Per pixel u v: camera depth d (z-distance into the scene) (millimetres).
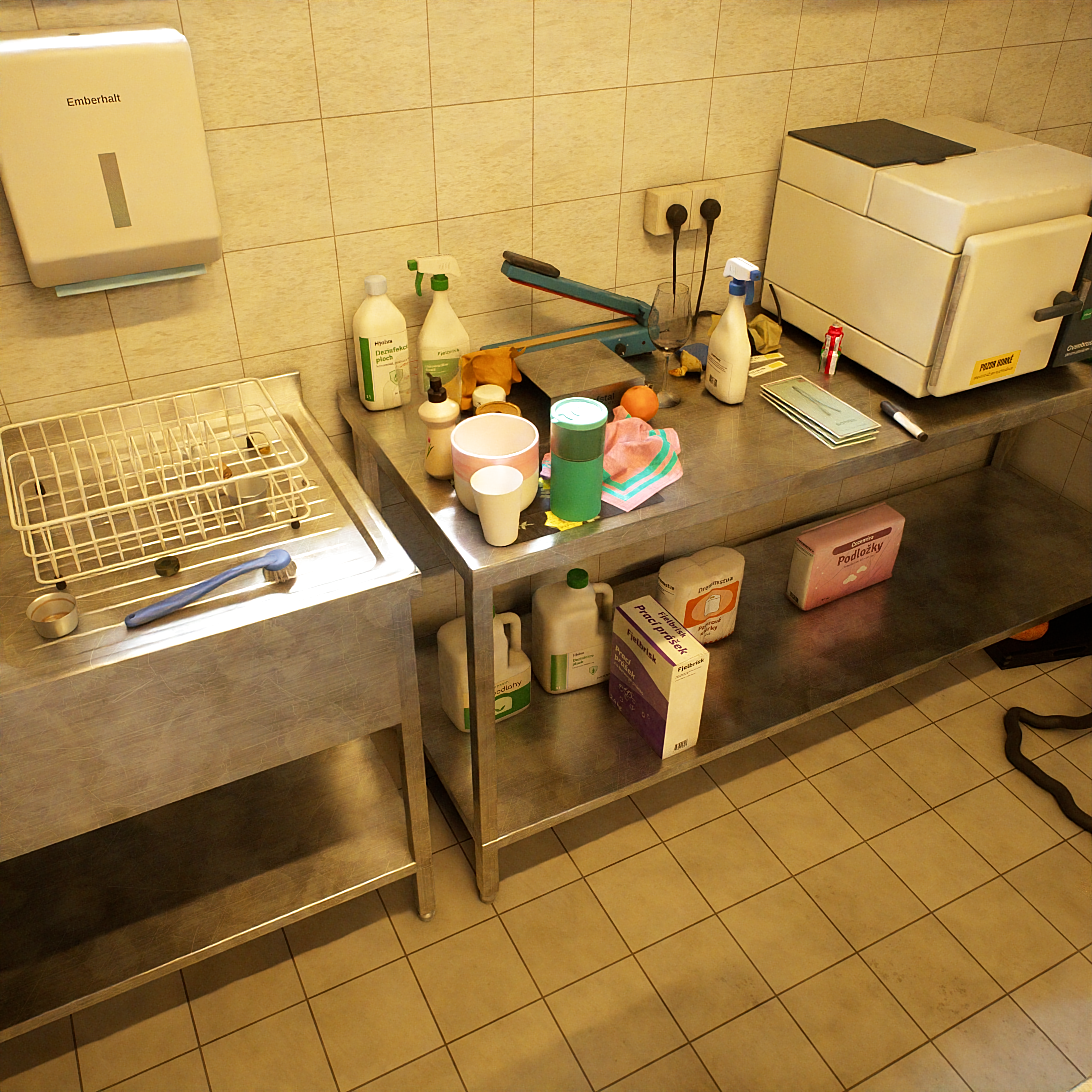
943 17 2195
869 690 2351
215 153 1660
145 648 1376
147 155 1495
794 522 2898
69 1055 1830
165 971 1769
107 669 1358
